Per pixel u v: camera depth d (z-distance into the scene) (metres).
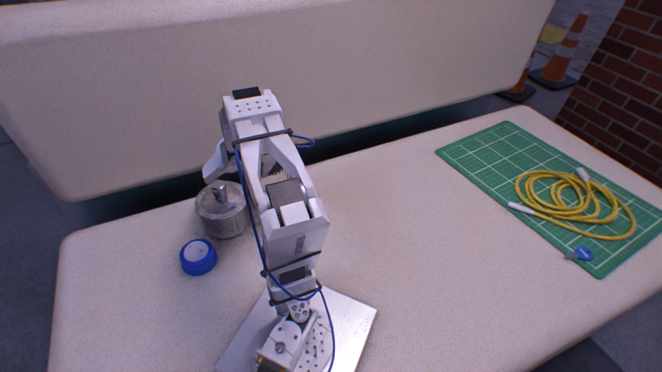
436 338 0.472
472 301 0.511
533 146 0.770
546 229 0.605
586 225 0.614
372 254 0.564
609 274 0.548
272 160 0.460
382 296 0.513
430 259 0.560
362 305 0.489
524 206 0.642
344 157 0.739
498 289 0.525
